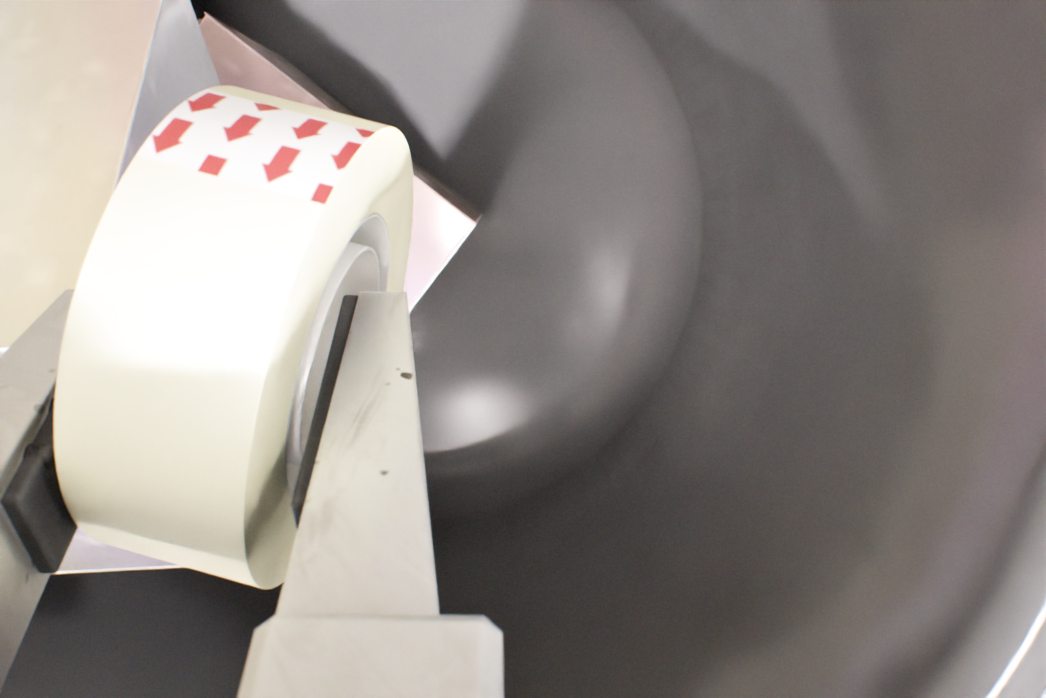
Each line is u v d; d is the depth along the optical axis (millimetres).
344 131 98
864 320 235
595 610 284
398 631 71
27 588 93
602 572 300
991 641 163
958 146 195
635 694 238
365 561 80
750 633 223
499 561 343
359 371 100
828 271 258
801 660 203
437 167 394
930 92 202
